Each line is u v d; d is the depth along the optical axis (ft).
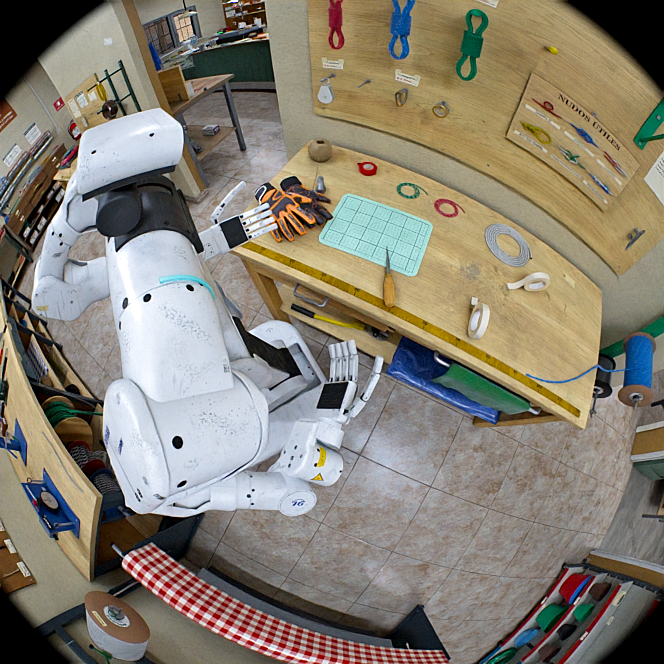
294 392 3.601
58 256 1.044
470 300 2.606
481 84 1.499
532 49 0.677
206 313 0.780
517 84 1.239
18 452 1.989
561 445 4.806
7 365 2.376
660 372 5.063
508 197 2.677
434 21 0.943
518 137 1.809
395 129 2.578
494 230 2.814
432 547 4.404
